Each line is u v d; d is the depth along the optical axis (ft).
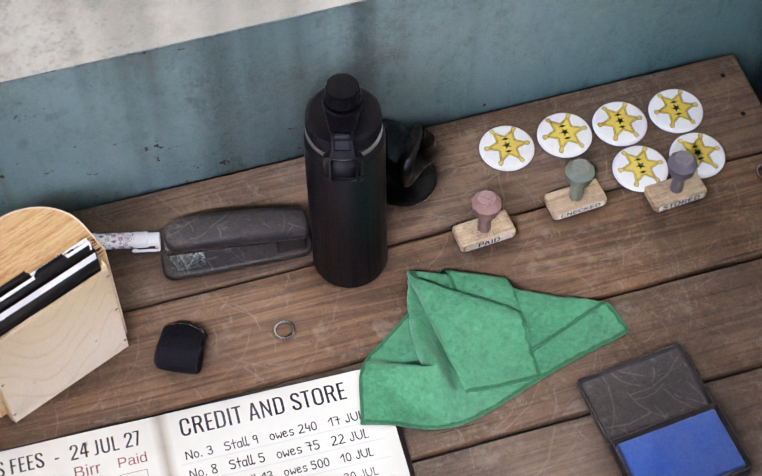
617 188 5.509
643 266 5.326
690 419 4.970
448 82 5.577
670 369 5.105
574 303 5.197
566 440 4.984
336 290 5.280
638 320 5.212
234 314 5.232
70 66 4.964
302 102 5.434
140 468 4.891
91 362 5.082
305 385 5.041
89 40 4.893
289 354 5.153
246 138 5.507
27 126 5.128
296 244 5.297
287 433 4.952
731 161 5.556
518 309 5.188
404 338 5.173
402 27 5.262
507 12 5.355
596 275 5.308
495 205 5.195
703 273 5.313
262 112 5.416
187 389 5.087
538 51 5.579
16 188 5.370
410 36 5.312
